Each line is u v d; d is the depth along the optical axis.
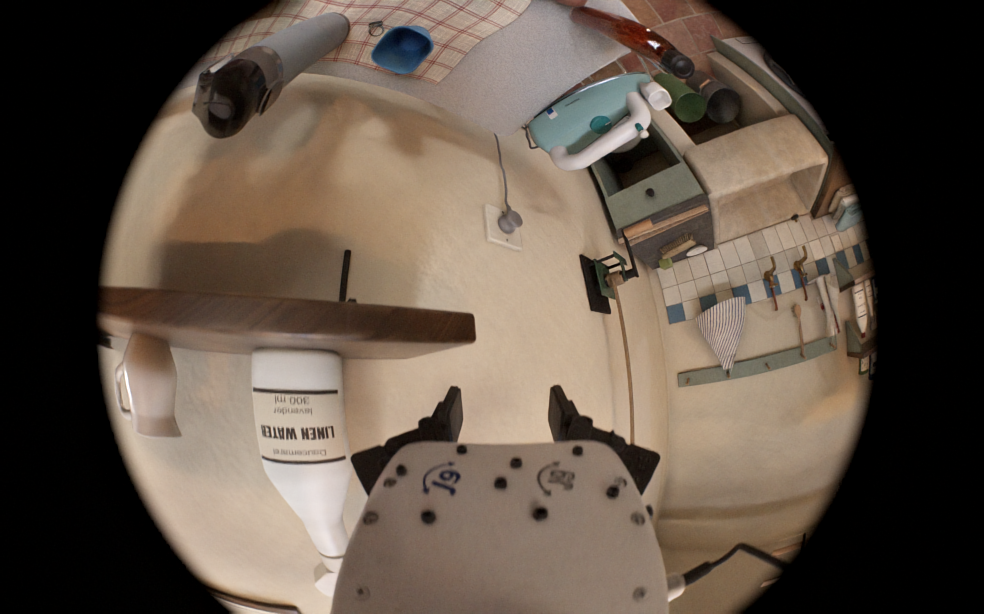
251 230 0.174
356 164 0.274
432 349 0.178
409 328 0.132
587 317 0.561
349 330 0.111
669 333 1.067
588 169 0.982
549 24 0.136
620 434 0.577
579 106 0.278
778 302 0.541
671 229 0.721
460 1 0.097
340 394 0.146
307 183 0.225
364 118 0.291
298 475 0.102
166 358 0.056
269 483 0.136
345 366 0.229
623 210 0.788
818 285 0.281
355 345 0.128
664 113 0.588
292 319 0.093
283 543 0.111
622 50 0.154
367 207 0.278
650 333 0.940
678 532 0.714
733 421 0.692
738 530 0.384
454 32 0.154
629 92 0.220
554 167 0.695
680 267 1.010
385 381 0.253
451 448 0.092
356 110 0.281
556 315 0.478
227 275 0.152
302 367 0.124
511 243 0.424
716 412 0.786
